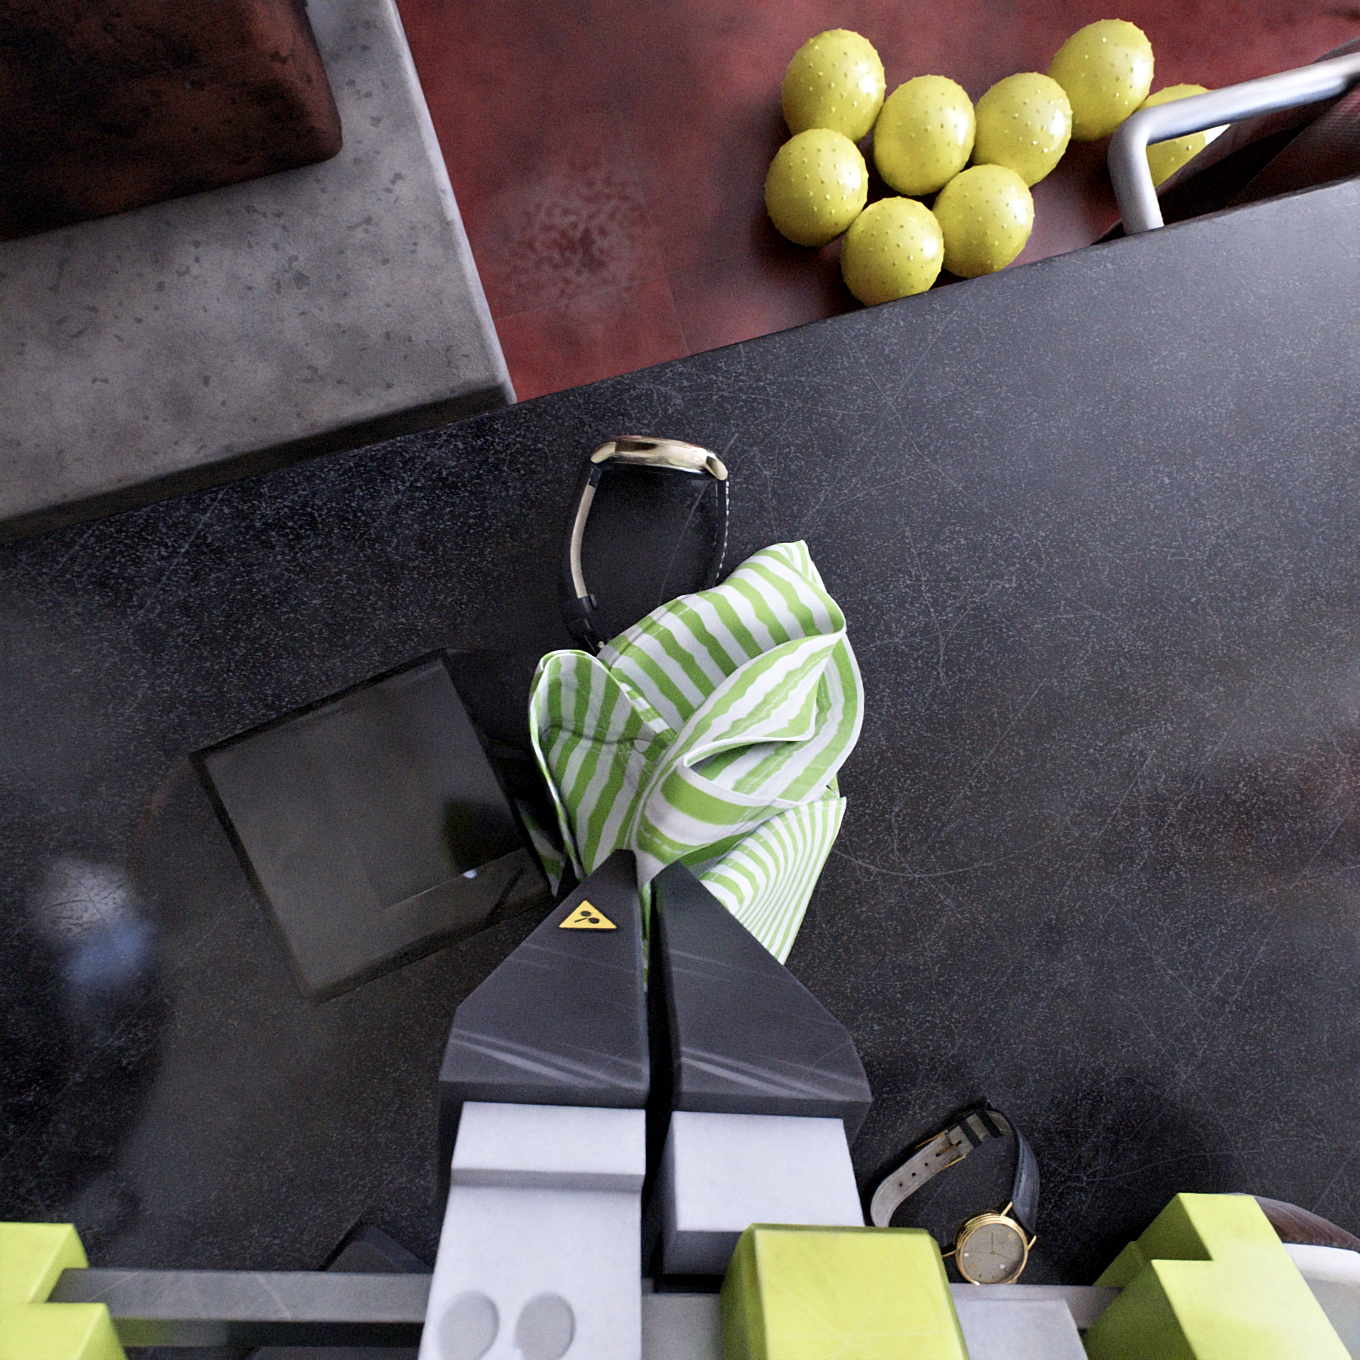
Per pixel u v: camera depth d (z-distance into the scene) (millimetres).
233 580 301
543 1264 92
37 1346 87
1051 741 330
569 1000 116
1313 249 333
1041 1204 336
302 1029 308
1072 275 324
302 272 528
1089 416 327
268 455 545
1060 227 1205
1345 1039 345
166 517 298
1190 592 333
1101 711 331
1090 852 333
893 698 324
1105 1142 337
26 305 514
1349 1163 347
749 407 315
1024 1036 333
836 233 1100
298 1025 308
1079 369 326
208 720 302
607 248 1150
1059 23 1195
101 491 525
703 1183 99
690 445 272
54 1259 94
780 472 317
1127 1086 337
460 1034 106
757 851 222
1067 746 330
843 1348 82
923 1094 330
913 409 321
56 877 299
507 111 1133
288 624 303
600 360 1154
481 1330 86
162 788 301
